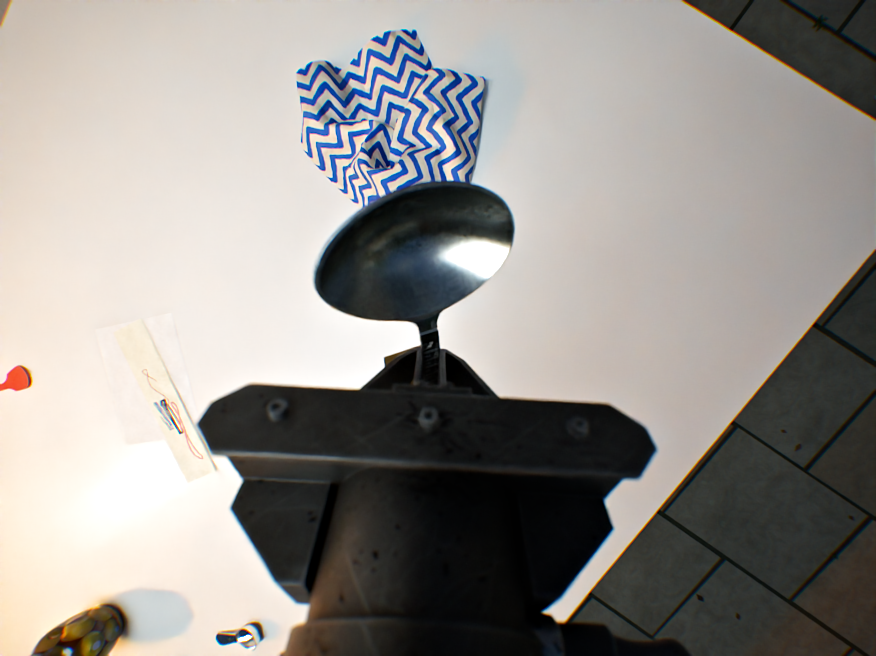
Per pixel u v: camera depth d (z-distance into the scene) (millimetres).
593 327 490
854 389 1210
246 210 523
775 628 1315
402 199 113
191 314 548
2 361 589
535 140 474
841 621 1289
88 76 527
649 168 464
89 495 598
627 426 85
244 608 589
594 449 79
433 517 81
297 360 538
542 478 96
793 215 453
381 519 81
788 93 440
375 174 432
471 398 89
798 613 1301
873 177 440
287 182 513
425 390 95
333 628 66
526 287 494
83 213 549
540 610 93
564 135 470
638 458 78
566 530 95
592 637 88
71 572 617
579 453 78
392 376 144
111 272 554
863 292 1178
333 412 83
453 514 82
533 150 476
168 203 534
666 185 464
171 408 565
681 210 465
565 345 496
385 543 77
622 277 480
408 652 59
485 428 82
